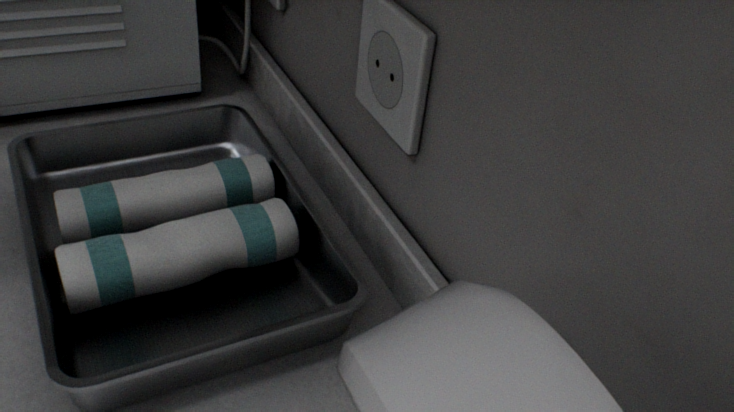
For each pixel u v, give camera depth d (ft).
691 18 0.791
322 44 1.824
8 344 1.391
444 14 1.261
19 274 1.550
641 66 0.871
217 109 1.974
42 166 1.817
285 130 2.110
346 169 1.731
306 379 1.393
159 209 1.612
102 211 1.554
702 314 0.860
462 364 0.605
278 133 2.143
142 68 2.094
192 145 1.992
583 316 1.070
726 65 0.762
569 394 0.564
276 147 2.077
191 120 1.953
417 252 1.493
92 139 1.845
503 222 1.219
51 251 1.609
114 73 2.065
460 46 1.234
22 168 1.712
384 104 1.489
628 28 0.878
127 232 1.610
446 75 1.296
